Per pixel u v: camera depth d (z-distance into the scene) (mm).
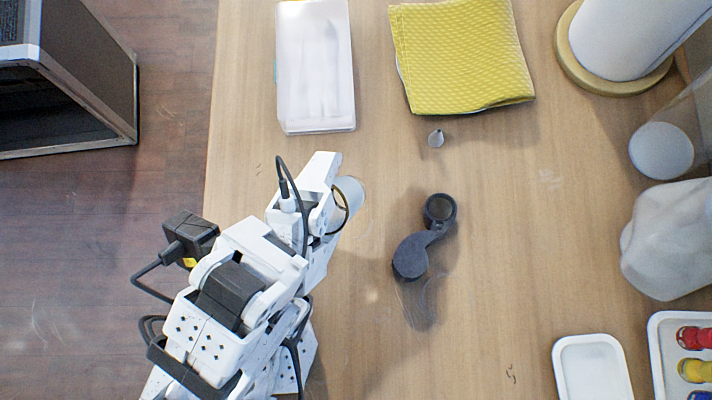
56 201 1412
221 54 617
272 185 572
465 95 576
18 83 1421
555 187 564
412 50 589
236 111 597
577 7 610
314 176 392
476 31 585
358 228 557
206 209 566
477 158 575
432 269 543
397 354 521
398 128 587
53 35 1073
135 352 1301
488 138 581
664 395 487
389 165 575
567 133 581
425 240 522
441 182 569
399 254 516
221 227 560
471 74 582
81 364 1296
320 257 382
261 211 564
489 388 510
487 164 573
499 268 542
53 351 1306
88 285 1349
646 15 476
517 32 617
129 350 1303
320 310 534
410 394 510
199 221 371
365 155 579
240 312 295
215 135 589
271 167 577
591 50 560
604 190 562
